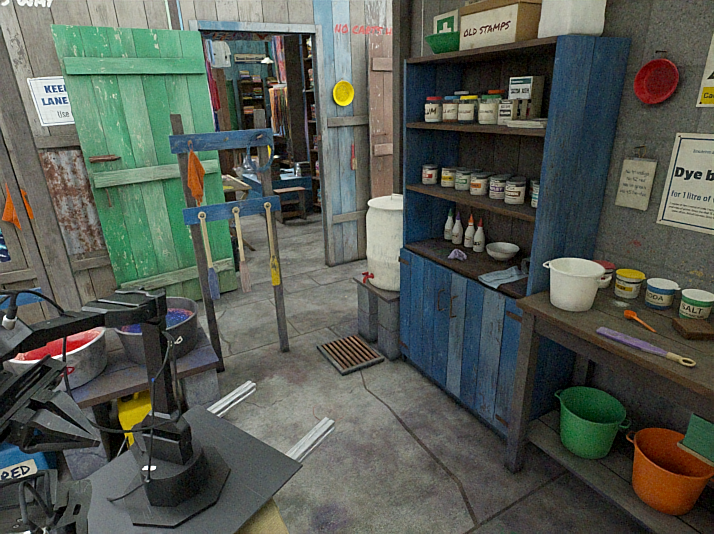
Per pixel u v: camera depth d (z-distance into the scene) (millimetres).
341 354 2904
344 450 2121
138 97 3077
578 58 1495
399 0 2557
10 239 3069
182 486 873
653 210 1663
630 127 1672
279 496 1890
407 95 2216
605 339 1403
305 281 4095
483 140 2305
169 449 876
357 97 3997
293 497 1882
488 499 1836
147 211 3321
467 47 1864
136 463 987
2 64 1811
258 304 3672
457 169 2205
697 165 1506
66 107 2990
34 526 451
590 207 1789
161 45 3071
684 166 1540
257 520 892
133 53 2987
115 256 3278
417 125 2181
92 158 3008
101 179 3066
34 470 1928
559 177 1638
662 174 1609
